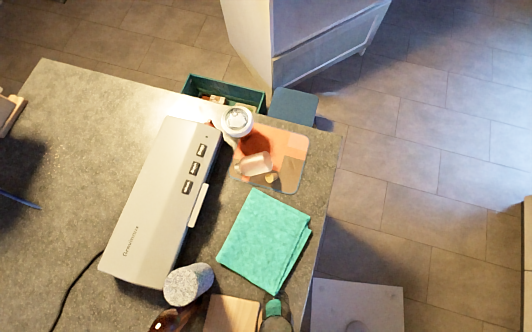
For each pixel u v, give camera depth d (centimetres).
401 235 149.8
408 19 197.9
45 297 58.5
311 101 143.7
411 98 177.1
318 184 66.6
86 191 65.9
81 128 71.2
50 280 59.6
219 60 185.9
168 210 57.2
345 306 137.6
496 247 147.8
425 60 186.5
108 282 59.5
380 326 134.7
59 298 58.5
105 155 68.8
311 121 140.0
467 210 154.2
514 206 154.9
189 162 60.7
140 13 199.0
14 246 61.8
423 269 144.3
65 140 70.1
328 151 69.3
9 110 69.8
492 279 142.7
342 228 151.0
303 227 62.0
